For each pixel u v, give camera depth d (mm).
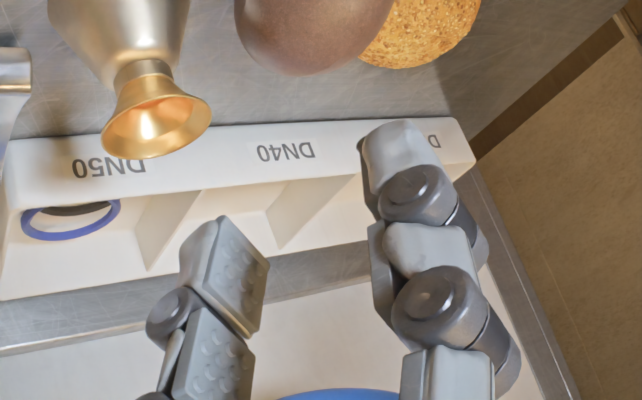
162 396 111
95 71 247
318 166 412
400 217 109
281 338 619
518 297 800
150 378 538
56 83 297
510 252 831
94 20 238
